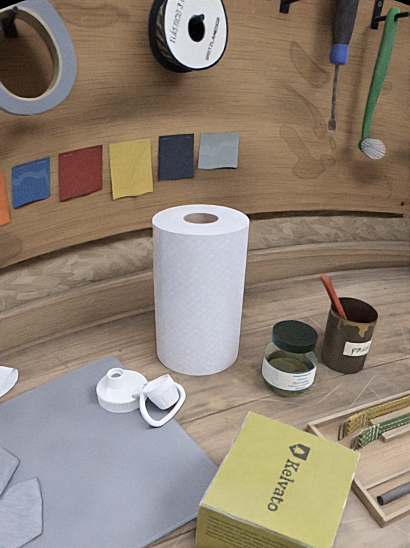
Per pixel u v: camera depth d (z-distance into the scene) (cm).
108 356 73.5
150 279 77.1
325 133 61.1
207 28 36.0
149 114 49.0
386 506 58.7
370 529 57.4
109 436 63.4
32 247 61.8
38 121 42.9
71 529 55.4
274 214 77.5
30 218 57.3
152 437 63.4
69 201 58.1
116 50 39.2
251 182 67.7
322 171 69.5
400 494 58.5
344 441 64.4
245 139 59.0
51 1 33.7
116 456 61.5
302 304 84.1
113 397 64.8
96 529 55.5
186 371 70.7
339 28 43.0
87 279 73.5
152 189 62.1
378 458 63.0
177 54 37.0
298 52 46.4
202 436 64.6
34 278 68.5
